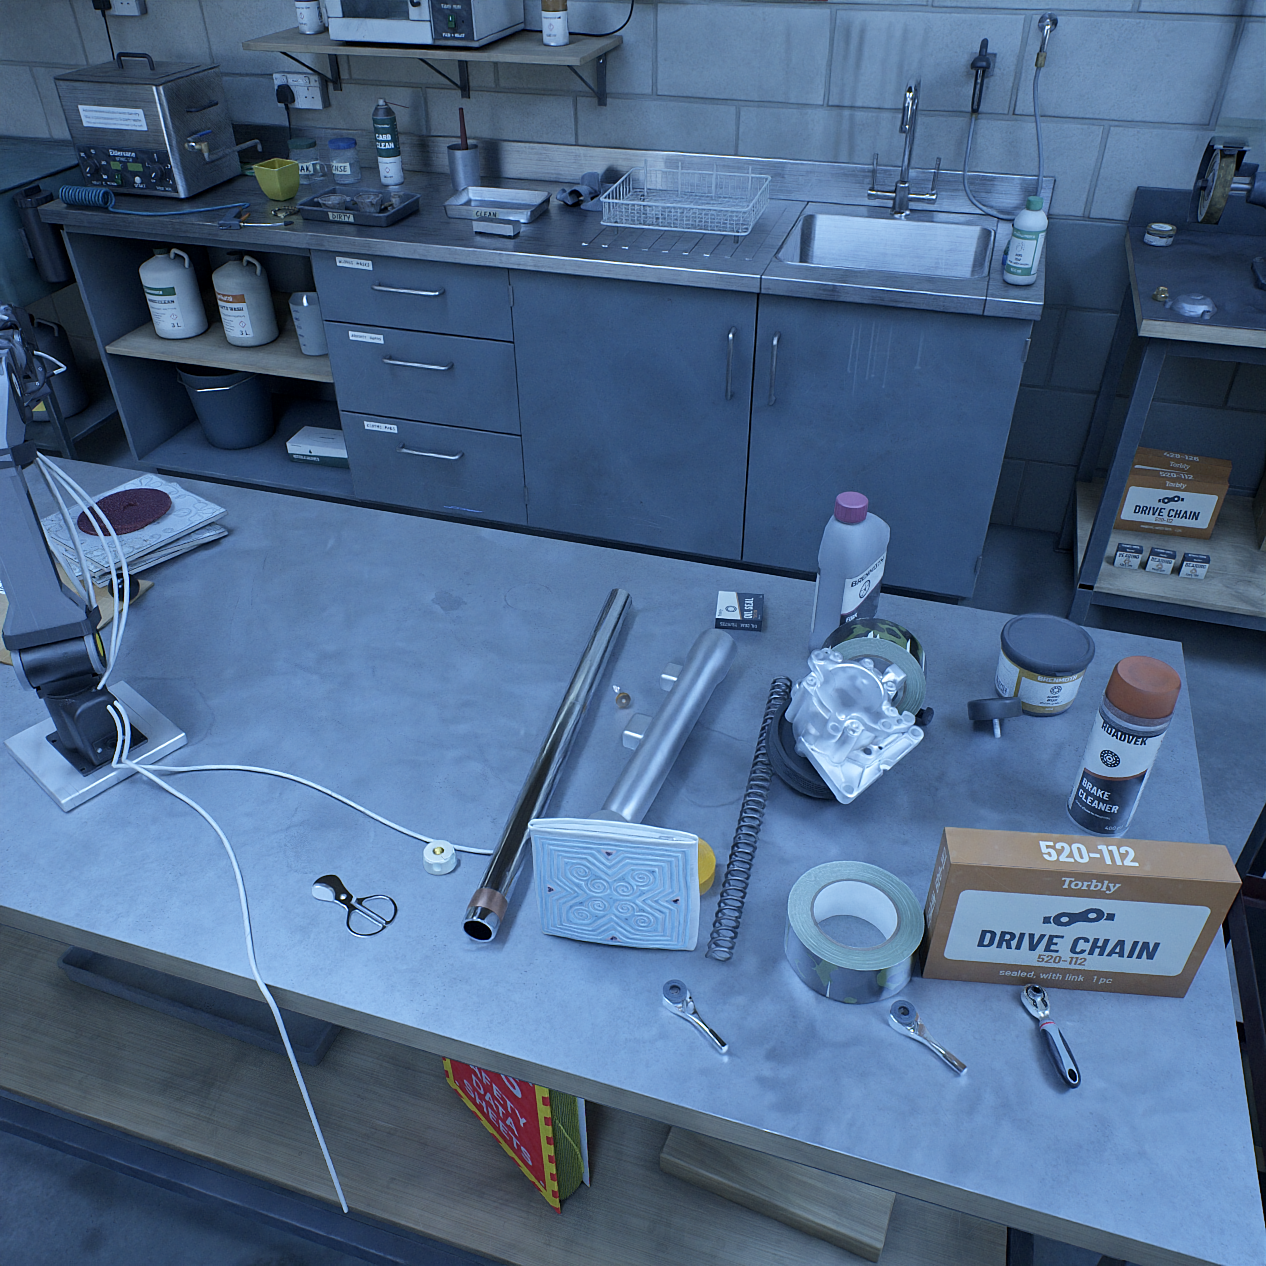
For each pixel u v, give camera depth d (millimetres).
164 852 1139
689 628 1441
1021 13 2505
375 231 2701
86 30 3237
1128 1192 849
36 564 1117
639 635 1430
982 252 2701
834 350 2487
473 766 1236
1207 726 2541
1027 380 2986
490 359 2780
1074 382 2950
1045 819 1162
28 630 1142
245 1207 1454
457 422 2925
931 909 978
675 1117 926
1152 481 2712
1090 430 2922
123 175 2923
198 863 1126
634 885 976
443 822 1168
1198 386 2858
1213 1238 821
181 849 1142
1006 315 2300
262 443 3488
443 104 3036
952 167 2733
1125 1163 867
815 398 2569
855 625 1243
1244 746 2486
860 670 1147
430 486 3081
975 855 916
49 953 1759
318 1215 1443
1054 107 2590
